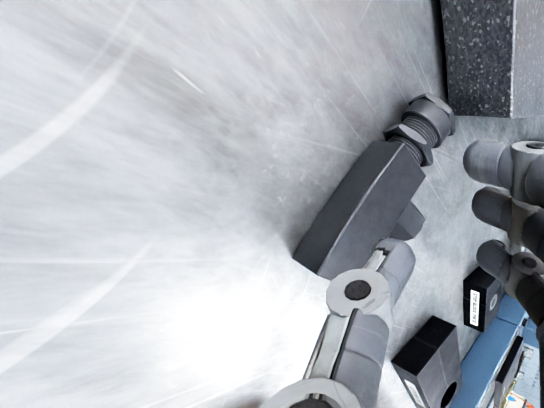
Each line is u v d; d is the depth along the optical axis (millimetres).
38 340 55
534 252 78
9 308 52
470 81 125
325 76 78
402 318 190
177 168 58
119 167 53
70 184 51
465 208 229
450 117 117
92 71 51
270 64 66
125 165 54
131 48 53
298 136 78
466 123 180
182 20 56
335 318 55
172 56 55
